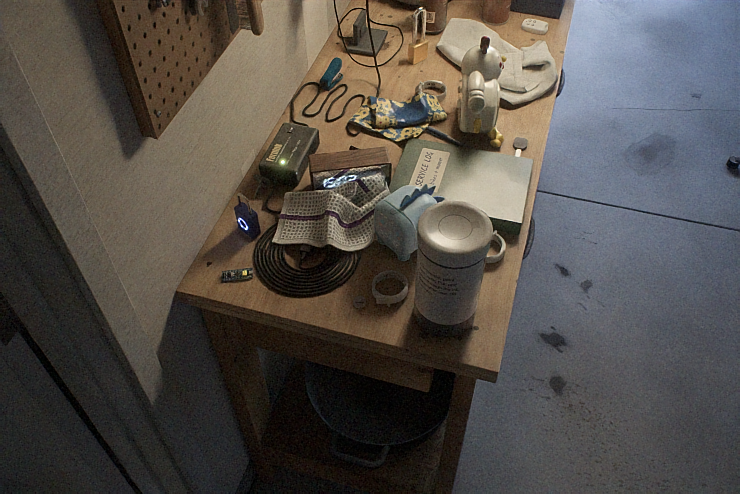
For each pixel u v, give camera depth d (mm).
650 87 2960
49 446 1275
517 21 1673
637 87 2961
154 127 932
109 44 839
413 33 1510
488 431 1942
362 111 1435
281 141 1325
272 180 1305
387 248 1207
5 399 1140
